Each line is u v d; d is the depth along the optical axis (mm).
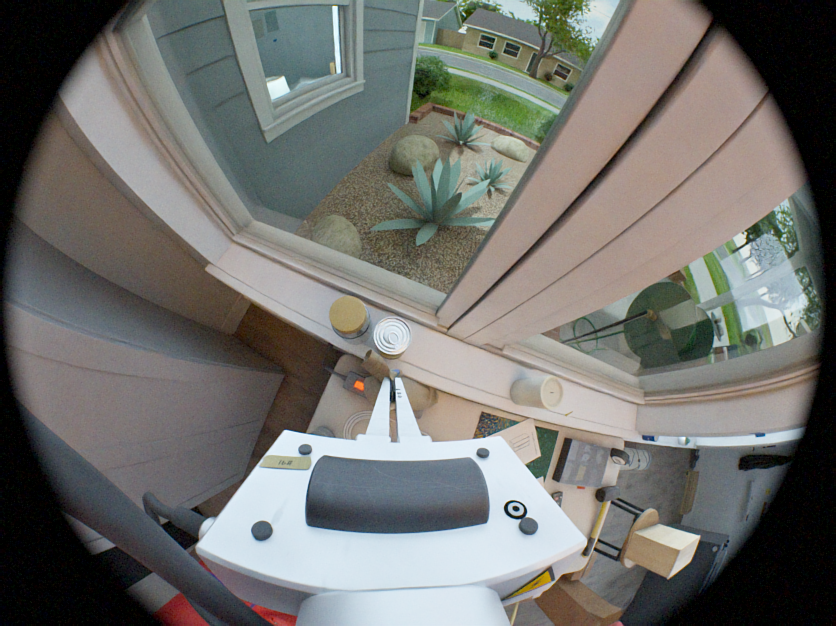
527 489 52
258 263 488
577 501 419
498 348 453
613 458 468
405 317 481
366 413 498
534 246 175
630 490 943
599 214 110
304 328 444
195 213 347
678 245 90
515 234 171
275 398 1073
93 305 181
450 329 441
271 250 434
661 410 354
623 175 80
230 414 631
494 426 519
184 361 387
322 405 492
